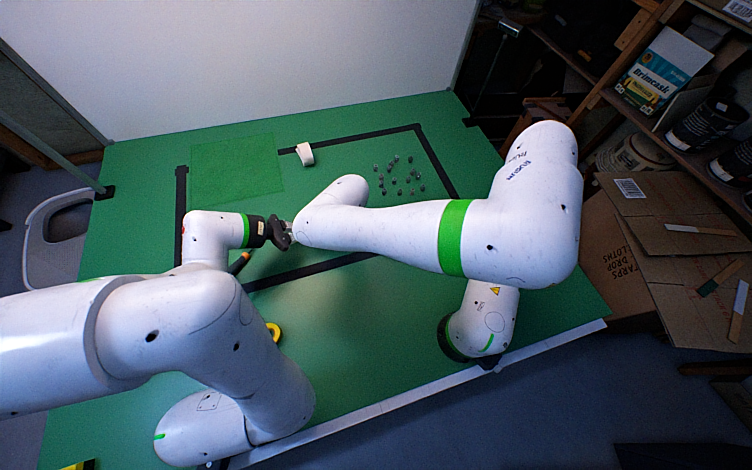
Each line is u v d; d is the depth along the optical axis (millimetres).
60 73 944
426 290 936
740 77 1429
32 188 1916
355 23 1090
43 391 241
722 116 1133
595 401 1436
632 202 1218
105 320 256
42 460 675
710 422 1414
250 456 701
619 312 1219
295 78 1203
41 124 1819
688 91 1241
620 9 1509
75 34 873
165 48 974
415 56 1285
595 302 944
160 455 508
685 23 1288
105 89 1024
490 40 2419
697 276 1059
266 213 1057
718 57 1254
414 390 791
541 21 1803
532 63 2486
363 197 681
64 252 1311
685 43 1205
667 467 1111
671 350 1583
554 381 1473
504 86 2788
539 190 349
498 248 340
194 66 1048
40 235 1347
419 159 1237
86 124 1088
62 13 826
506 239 334
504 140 2216
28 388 237
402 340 853
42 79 938
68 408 729
